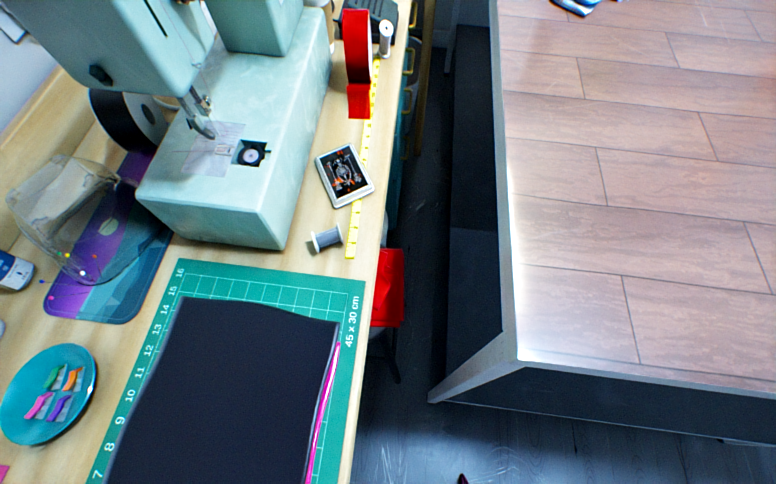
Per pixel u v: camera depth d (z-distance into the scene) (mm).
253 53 399
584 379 854
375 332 661
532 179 324
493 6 476
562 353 253
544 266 284
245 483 287
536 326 262
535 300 271
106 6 180
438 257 1255
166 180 318
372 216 410
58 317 347
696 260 291
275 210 345
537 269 283
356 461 967
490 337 893
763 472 983
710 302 274
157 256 377
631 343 258
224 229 347
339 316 353
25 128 382
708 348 258
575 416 816
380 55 534
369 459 970
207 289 361
